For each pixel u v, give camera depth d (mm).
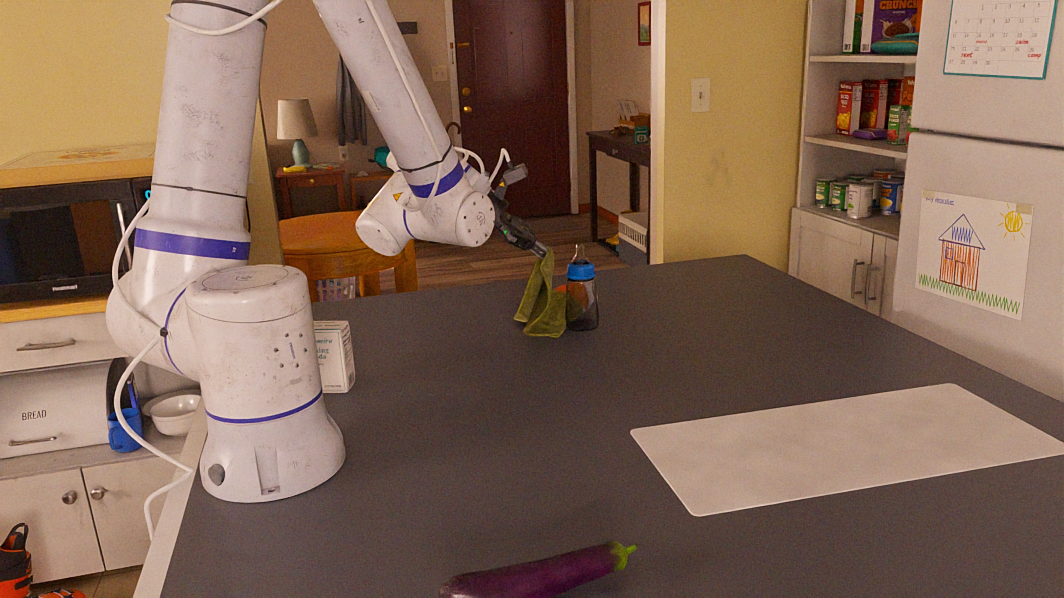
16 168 1870
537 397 1338
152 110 2293
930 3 1611
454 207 1366
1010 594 828
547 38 6380
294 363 1054
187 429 2215
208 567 930
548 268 1573
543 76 6459
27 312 1939
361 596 869
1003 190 1492
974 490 1015
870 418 1211
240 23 1061
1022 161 1444
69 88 2223
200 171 1119
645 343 1554
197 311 1011
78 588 2251
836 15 2674
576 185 6779
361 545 959
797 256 2863
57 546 2140
